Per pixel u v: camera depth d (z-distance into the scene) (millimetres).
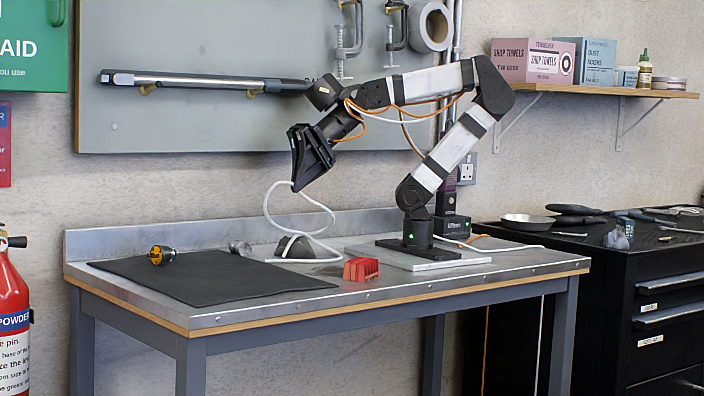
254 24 1839
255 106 1866
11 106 1575
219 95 1806
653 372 2119
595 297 2052
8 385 1507
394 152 2185
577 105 2639
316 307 1469
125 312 1503
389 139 2123
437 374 2298
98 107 1643
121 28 1653
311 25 1933
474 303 1764
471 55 2318
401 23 2058
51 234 1651
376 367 2238
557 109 2580
